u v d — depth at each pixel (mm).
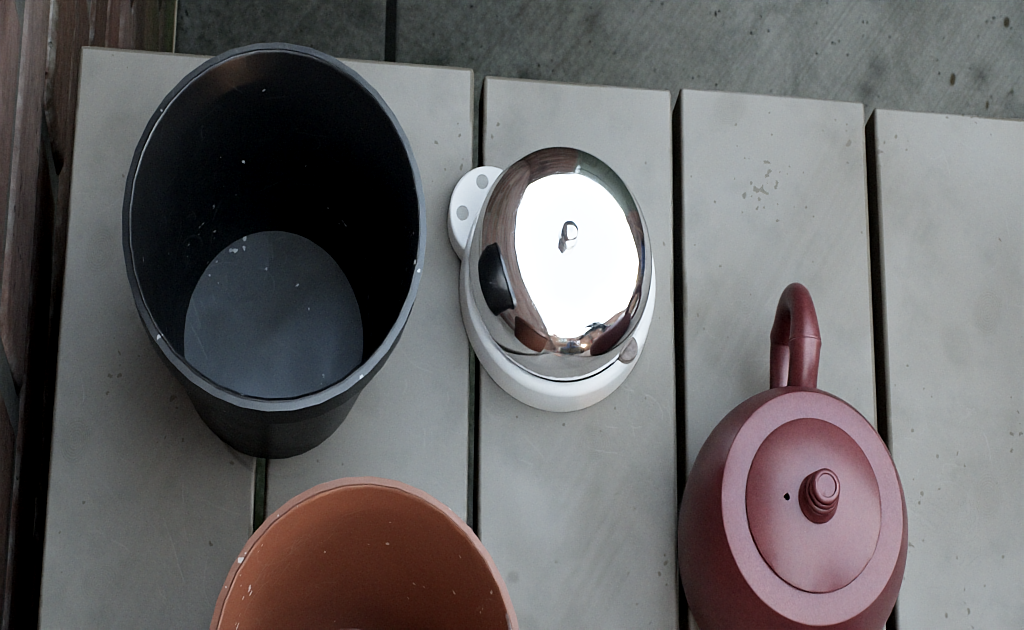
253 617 764
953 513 876
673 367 881
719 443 817
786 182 910
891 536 805
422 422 863
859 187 913
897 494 810
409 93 903
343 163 825
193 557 837
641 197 901
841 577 794
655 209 900
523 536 853
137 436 848
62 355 855
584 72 1753
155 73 894
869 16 1796
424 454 859
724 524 800
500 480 859
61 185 986
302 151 832
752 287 895
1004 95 1788
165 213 808
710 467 814
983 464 883
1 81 781
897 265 905
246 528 842
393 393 865
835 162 915
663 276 892
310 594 797
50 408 967
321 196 850
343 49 1735
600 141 906
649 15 1774
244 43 1727
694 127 913
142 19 1388
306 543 762
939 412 888
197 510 842
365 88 786
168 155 792
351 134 809
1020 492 881
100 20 1124
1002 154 925
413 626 815
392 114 785
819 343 827
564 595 848
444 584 774
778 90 1767
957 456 883
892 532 805
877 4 1800
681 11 1778
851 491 801
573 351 838
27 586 910
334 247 869
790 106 921
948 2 1807
